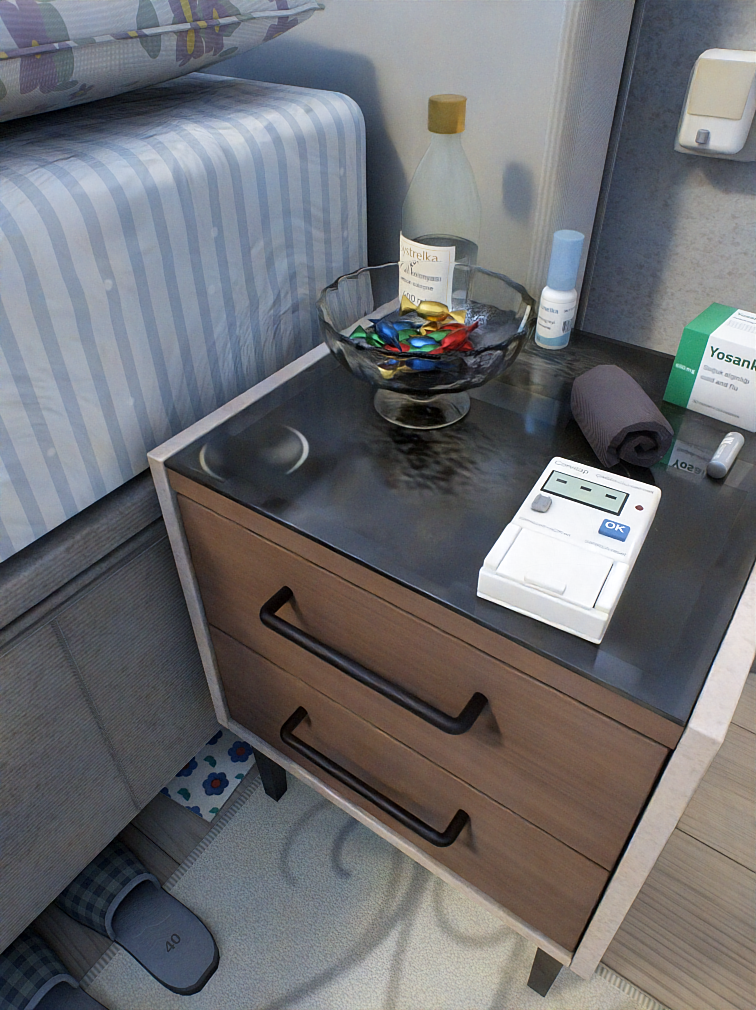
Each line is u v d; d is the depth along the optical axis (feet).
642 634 1.372
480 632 1.435
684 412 1.964
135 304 1.799
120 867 2.606
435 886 2.718
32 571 1.803
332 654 1.638
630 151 2.580
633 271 2.805
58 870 2.337
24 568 1.797
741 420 1.892
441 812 1.980
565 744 1.476
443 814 1.979
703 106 2.202
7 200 1.491
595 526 1.479
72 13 1.584
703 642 1.356
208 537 1.910
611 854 1.596
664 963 2.523
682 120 2.271
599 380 1.818
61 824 2.263
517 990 2.455
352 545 1.568
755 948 2.557
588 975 1.961
